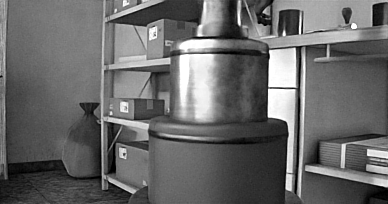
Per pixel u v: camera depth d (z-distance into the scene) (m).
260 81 0.757
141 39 3.123
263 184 0.711
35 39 3.117
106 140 2.676
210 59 0.723
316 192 1.151
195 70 0.735
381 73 1.375
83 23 3.369
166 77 2.815
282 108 1.131
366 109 1.314
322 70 1.136
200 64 0.729
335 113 1.190
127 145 2.433
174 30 2.063
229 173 0.686
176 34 2.071
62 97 3.290
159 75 2.895
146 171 2.235
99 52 3.479
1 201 2.281
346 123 1.234
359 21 1.560
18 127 3.068
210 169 0.687
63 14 3.252
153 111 2.457
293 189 1.111
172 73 0.788
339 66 1.193
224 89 0.723
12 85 3.022
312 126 1.118
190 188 0.698
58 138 3.283
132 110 2.372
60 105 3.282
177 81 0.768
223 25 0.762
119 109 2.499
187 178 0.700
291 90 1.102
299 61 1.116
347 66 1.223
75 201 2.383
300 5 1.816
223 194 0.688
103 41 2.638
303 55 1.088
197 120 0.736
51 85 3.224
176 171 0.712
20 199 2.354
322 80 1.139
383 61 1.382
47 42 3.182
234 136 0.684
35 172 3.158
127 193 2.627
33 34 3.104
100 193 2.600
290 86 1.105
